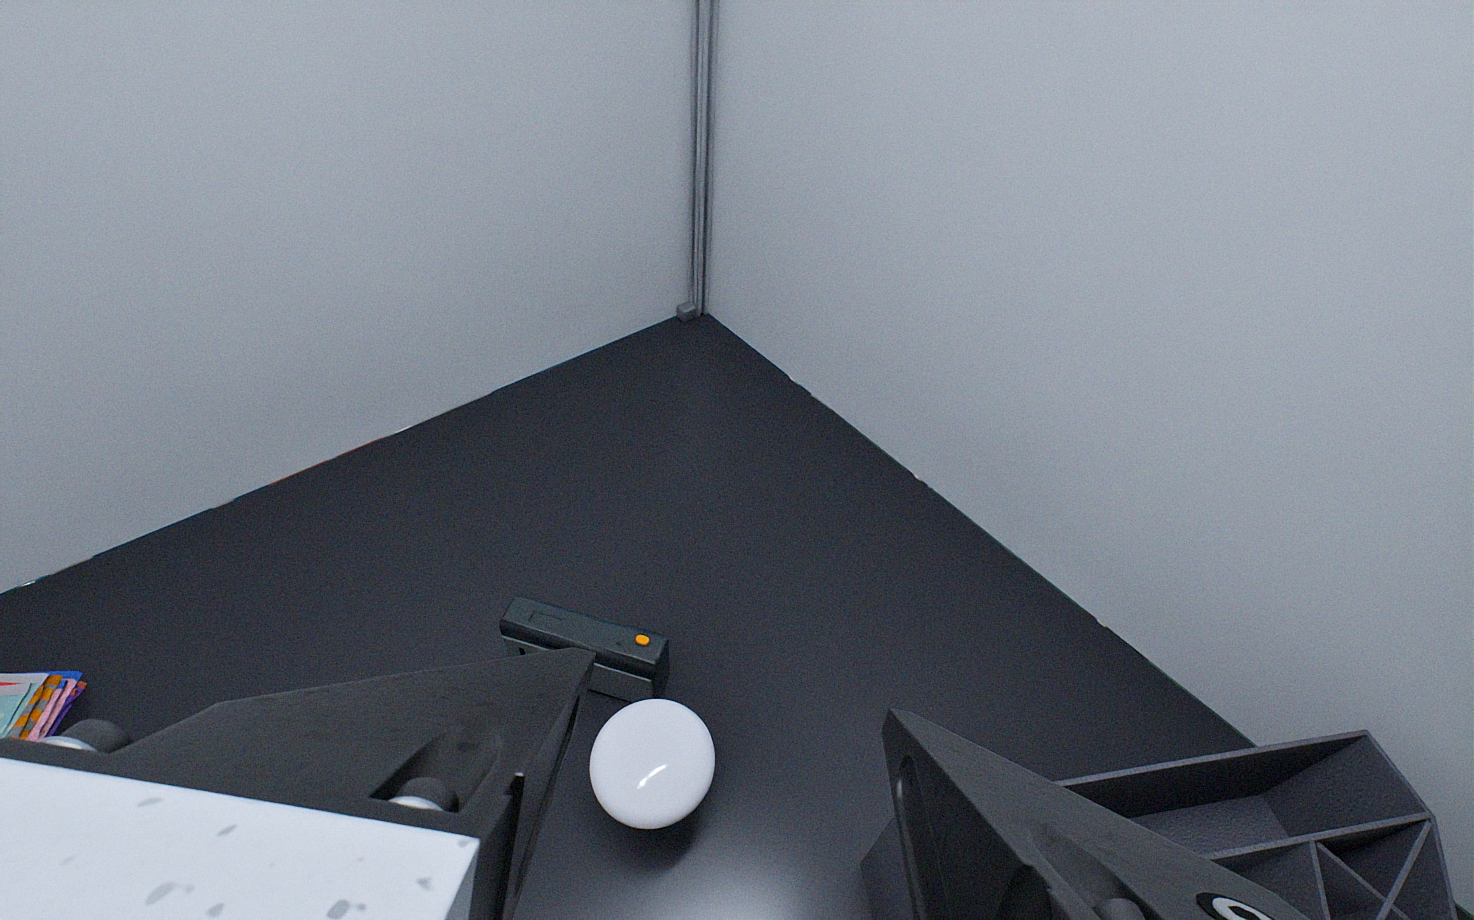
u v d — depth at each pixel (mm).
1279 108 385
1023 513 661
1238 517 502
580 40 631
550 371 834
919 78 549
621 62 669
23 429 526
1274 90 384
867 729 558
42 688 506
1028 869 71
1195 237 446
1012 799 88
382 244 621
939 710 573
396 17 528
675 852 485
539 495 700
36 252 473
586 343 854
